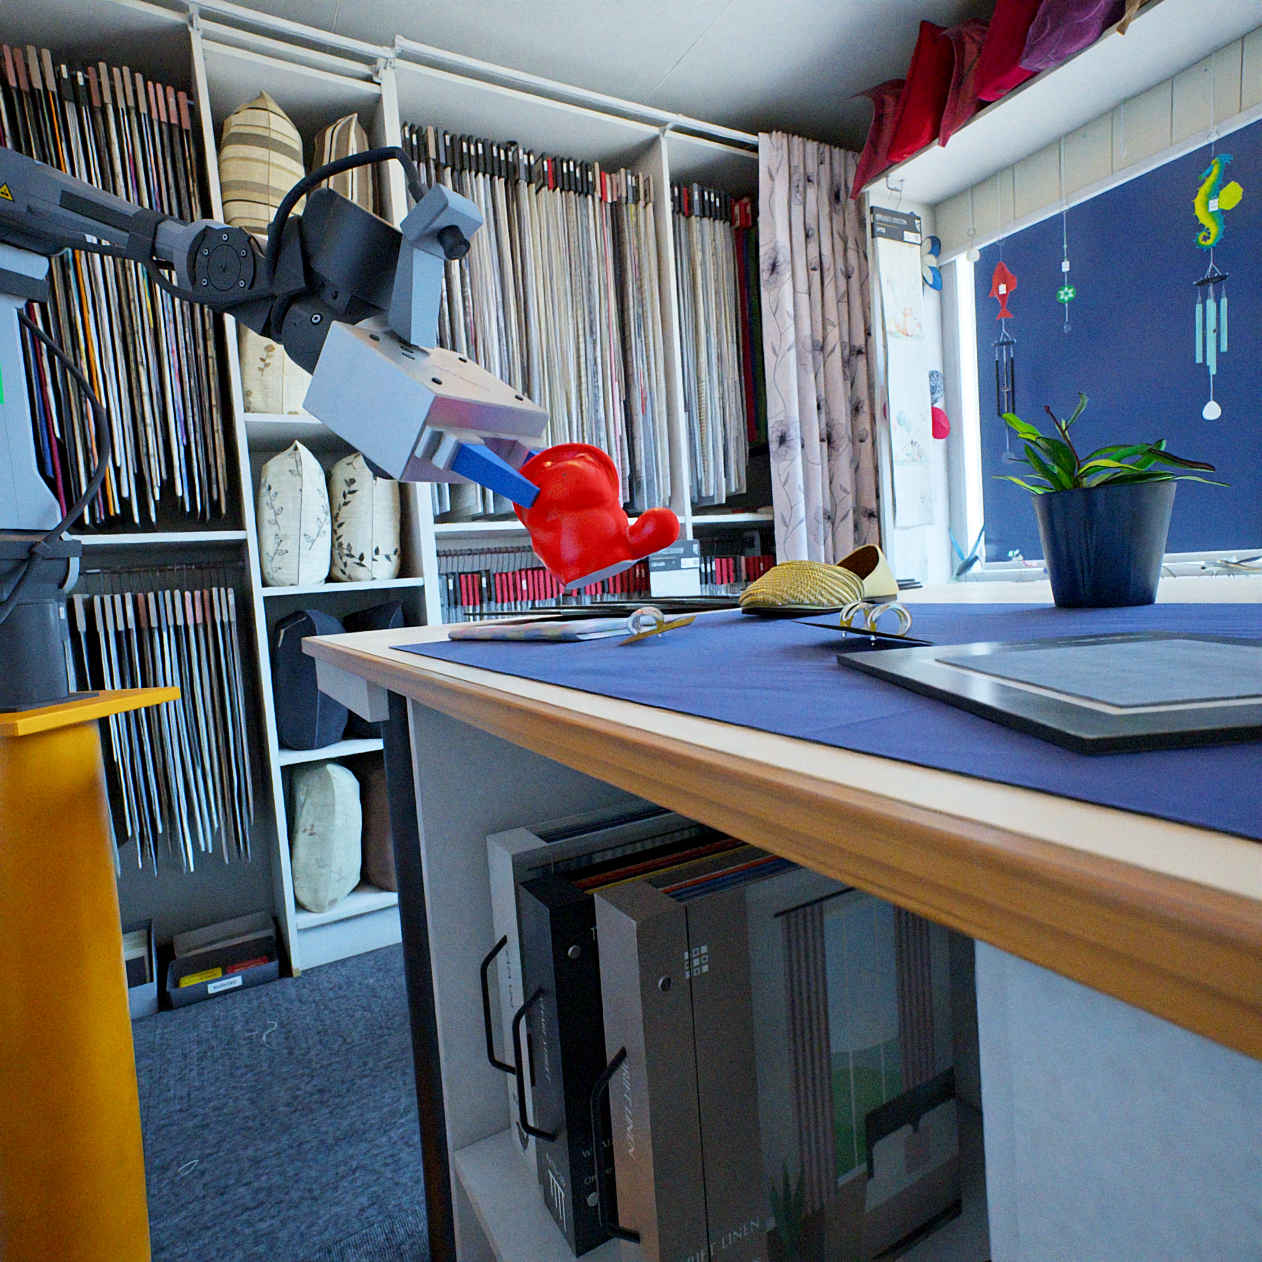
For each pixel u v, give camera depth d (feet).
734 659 1.432
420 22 6.803
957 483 8.785
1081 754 0.633
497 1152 2.165
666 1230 1.454
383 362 1.435
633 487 8.182
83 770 2.202
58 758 2.141
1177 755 0.612
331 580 7.472
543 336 7.557
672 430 8.336
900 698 0.934
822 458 8.620
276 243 1.631
